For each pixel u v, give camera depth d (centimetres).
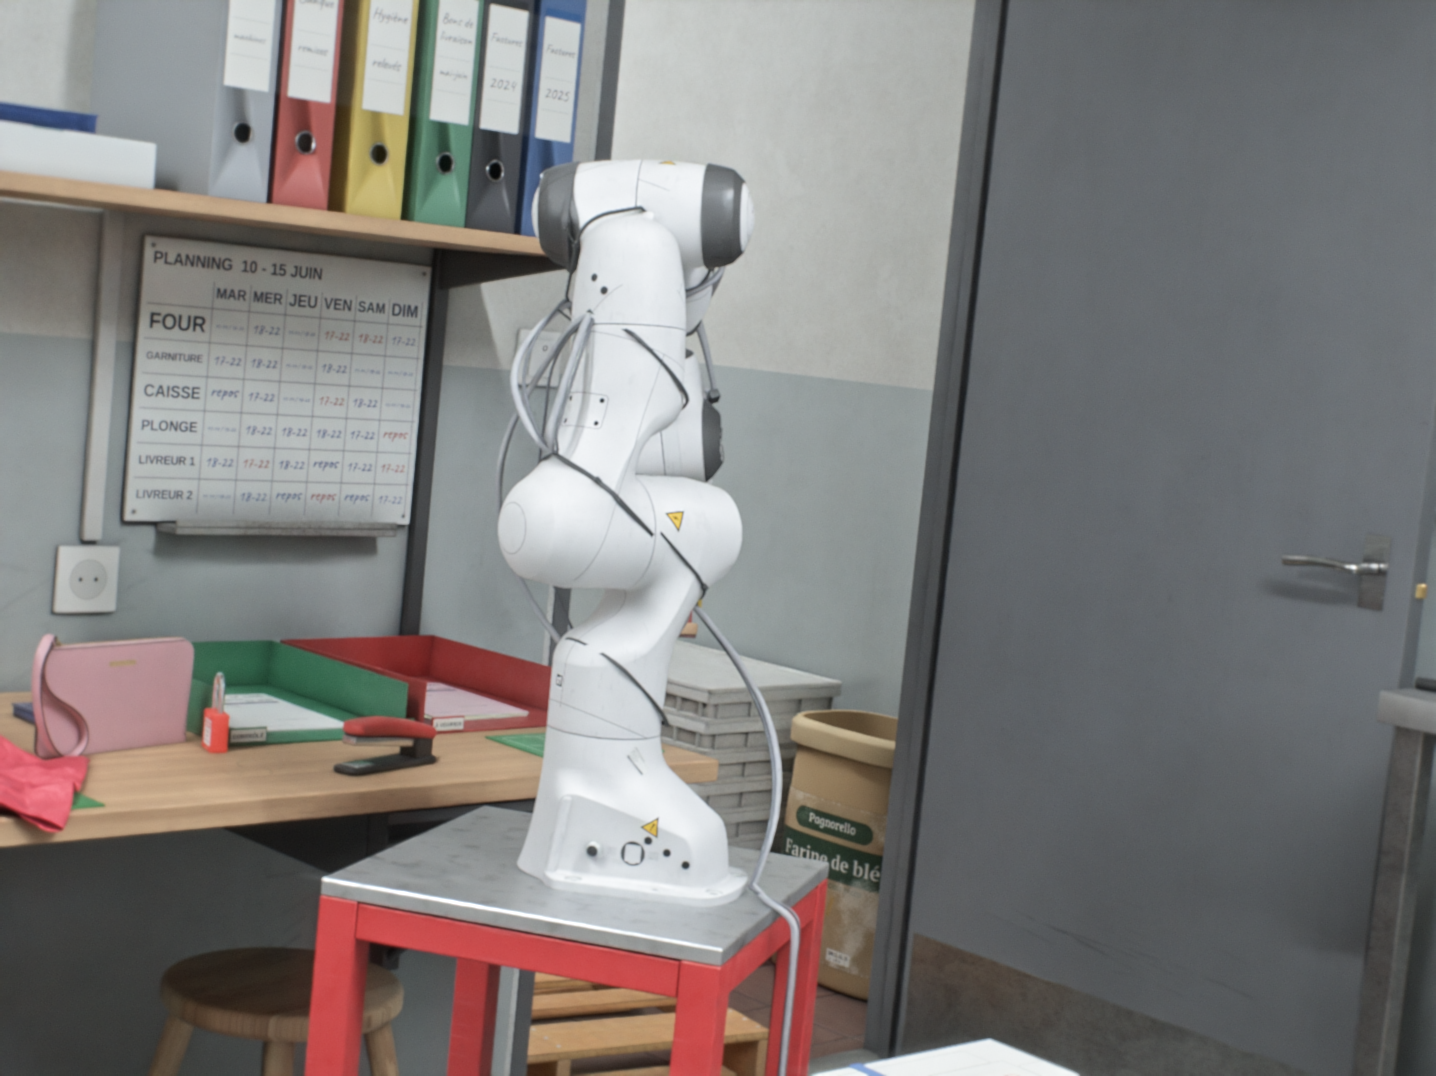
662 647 219.1
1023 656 389.2
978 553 396.8
